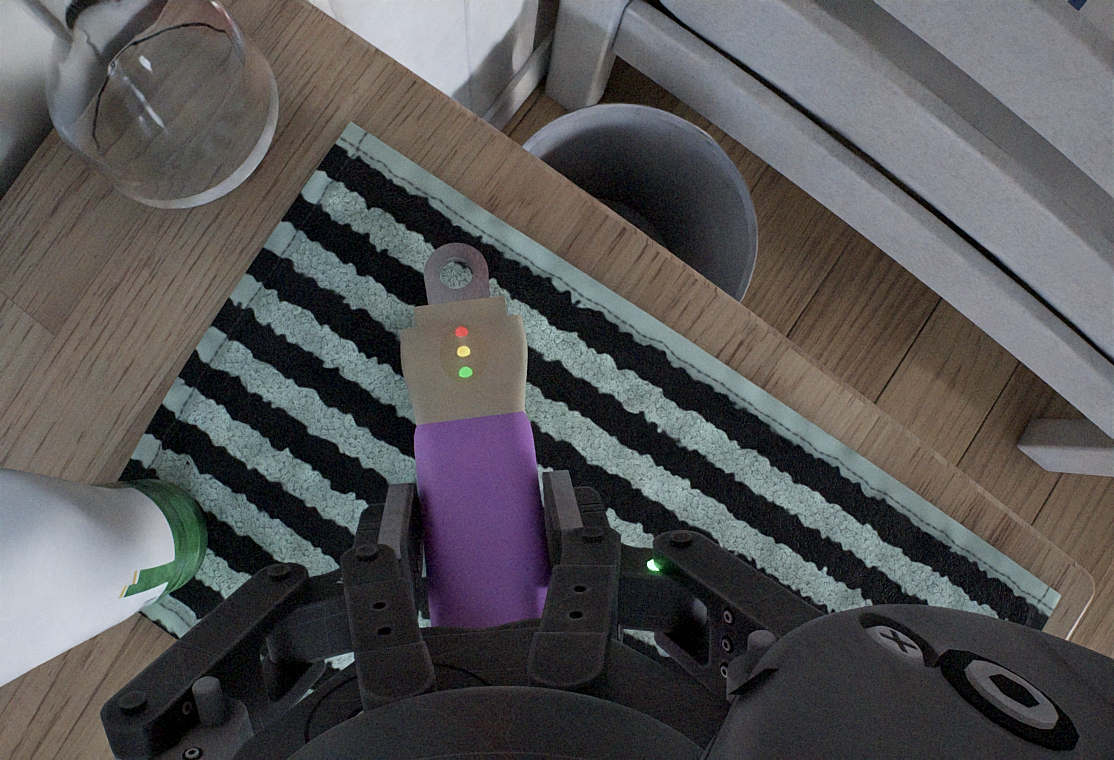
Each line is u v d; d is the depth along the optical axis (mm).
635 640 301
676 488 304
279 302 297
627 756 99
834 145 792
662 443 304
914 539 309
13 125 292
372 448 297
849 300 1090
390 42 583
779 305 1084
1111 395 819
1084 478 1104
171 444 292
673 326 311
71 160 298
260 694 169
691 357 306
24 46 270
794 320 1084
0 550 180
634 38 823
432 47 668
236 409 294
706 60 786
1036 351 853
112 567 220
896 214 804
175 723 144
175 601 290
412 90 308
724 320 312
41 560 193
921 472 315
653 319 306
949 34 536
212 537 292
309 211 299
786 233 1088
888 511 309
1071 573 318
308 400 296
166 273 299
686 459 305
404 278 300
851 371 1086
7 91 277
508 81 968
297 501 295
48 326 295
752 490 306
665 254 312
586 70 930
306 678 185
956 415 1094
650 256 311
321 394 297
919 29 552
